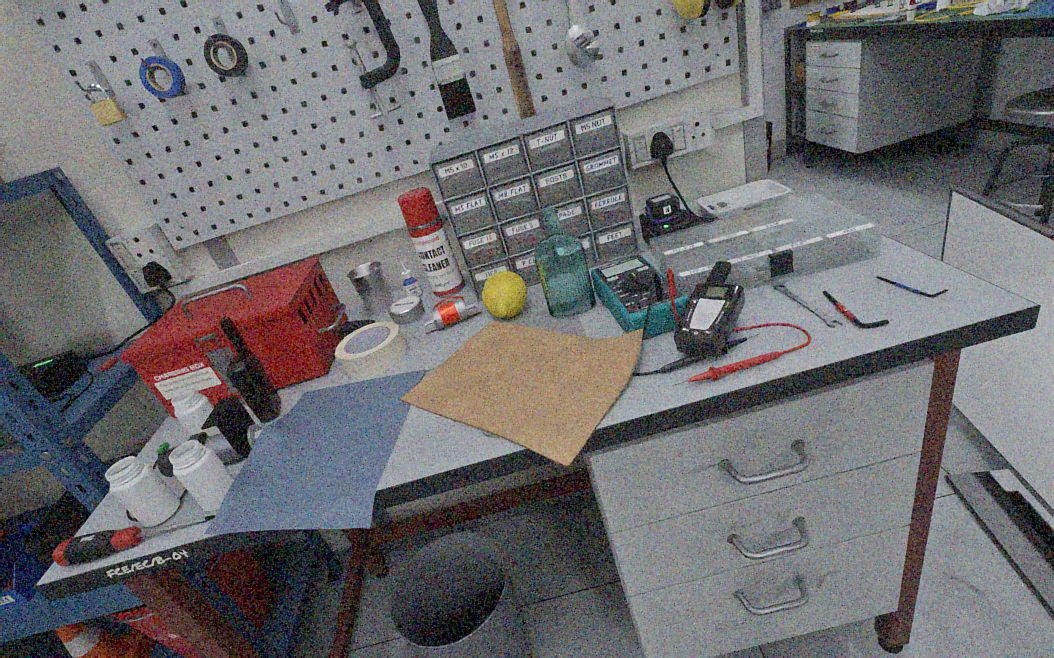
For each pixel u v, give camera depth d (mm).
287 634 1220
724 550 770
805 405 646
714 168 1071
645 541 745
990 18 1761
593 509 1460
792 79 3193
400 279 1129
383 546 1522
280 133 951
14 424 768
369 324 976
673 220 896
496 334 823
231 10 856
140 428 1257
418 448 649
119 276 1016
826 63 2648
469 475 606
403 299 999
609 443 600
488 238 904
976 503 1164
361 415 746
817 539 776
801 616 872
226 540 623
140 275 1032
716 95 1002
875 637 1017
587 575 1297
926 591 1059
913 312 604
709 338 606
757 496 720
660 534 740
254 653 866
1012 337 1069
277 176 987
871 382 637
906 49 2407
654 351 681
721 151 1055
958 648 966
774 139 3360
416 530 1388
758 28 936
